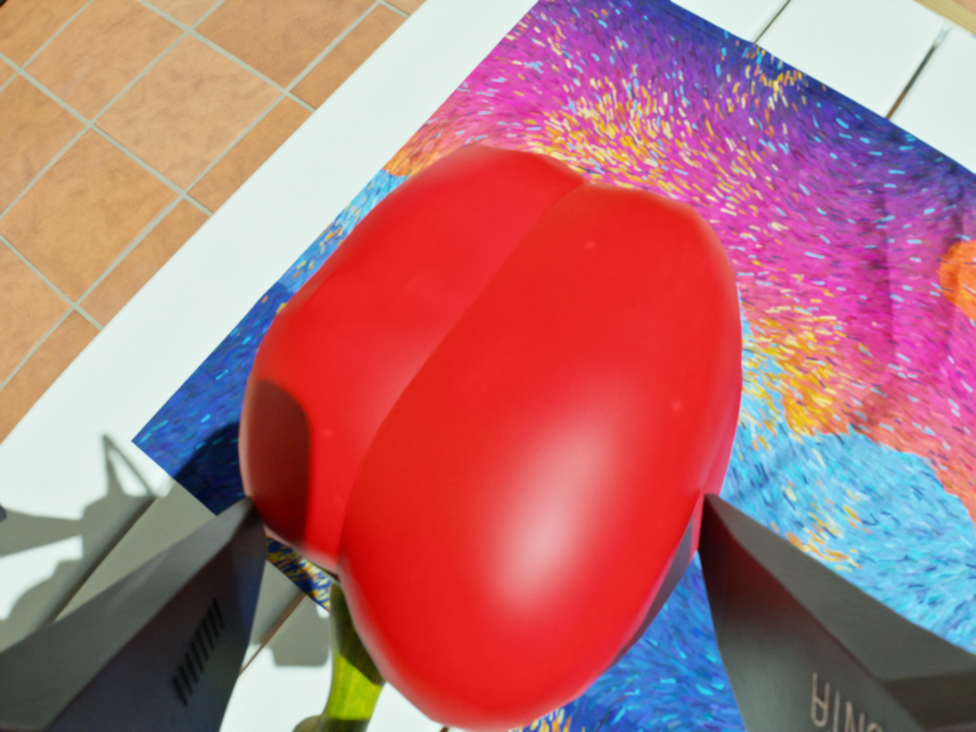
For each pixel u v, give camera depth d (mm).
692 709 412
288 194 526
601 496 100
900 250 495
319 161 534
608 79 546
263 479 114
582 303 110
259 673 427
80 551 452
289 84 1454
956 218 502
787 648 96
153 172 1402
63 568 448
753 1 567
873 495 445
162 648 91
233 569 109
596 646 100
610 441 101
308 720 141
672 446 106
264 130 1421
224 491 460
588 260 114
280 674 426
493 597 95
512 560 95
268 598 440
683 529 115
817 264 494
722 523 114
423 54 560
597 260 114
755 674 105
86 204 1384
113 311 1313
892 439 456
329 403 108
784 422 461
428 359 110
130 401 481
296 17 1506
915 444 454
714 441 118
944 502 442
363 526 104
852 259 494
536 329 108
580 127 534
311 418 108
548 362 105
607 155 526
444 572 97
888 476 449
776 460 454
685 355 111
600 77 547
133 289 1325
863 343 476
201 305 501
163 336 495
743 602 107
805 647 92
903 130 525
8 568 449
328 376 109
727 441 138
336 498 108
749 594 105
